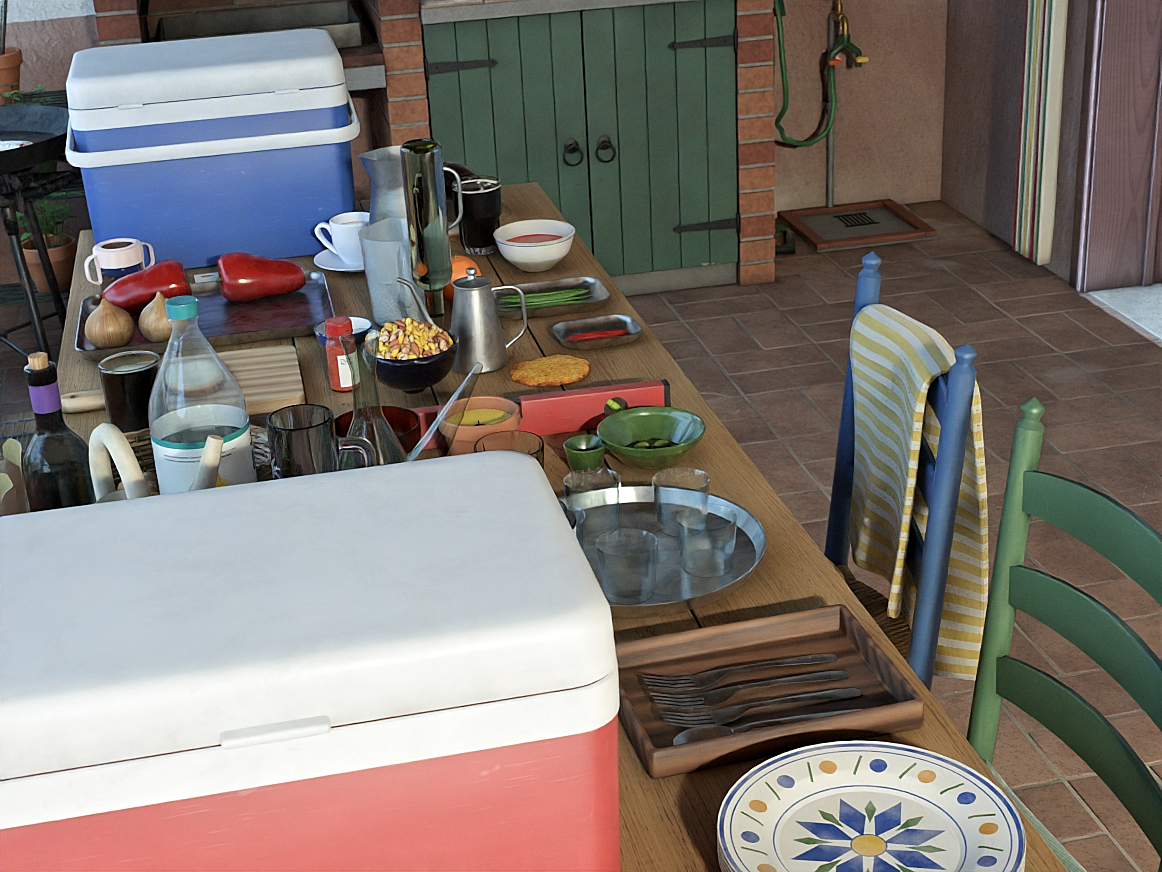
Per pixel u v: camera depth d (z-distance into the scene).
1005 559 1.962
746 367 4.518
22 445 3.128
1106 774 1.830
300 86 2.962
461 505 1.308
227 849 1.148
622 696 1.643
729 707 1.656
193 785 1.121
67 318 2.840
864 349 2.327
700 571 1.919
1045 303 4.851
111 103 2.905
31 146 3.688
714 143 4.933
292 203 3.041
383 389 2.479
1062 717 1.903
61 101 4.840
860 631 1.734
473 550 1.239
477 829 1.186
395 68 4.652
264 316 2.784
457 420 2.188
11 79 4.818
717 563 1.934
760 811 1.453
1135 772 1.766
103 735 1.095
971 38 5.428
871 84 5.621
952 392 2.076
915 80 5.649
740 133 4.934
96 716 1.090
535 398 2.281
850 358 2.373
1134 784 1.772
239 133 2.972
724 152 4.950
